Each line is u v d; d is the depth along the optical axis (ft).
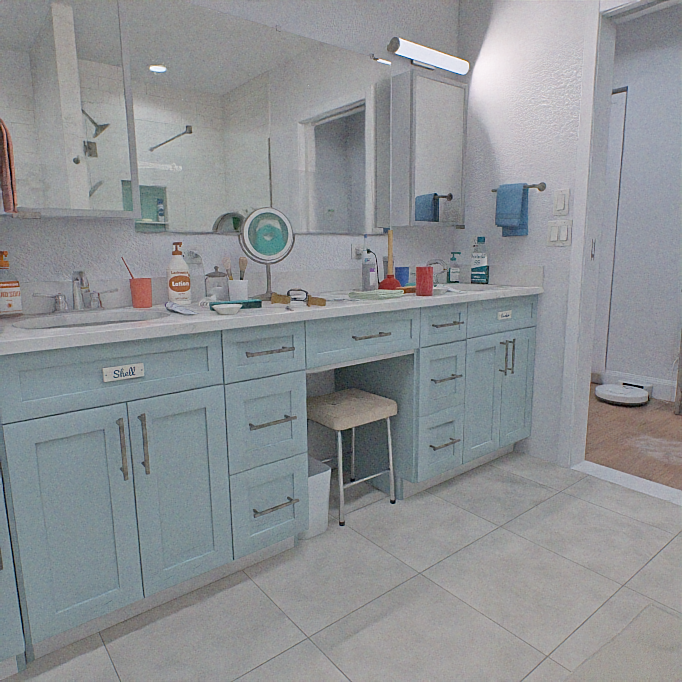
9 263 5.131
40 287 5.268
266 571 5.548
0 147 3.870
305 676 4.169
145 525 4.532
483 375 7.465
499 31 8.109
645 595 5.078
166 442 4.580
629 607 4.912
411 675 4.164
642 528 6.288
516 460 8.360
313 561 5.716
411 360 6.590
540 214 7.926
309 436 7.813
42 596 4.073
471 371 7.233
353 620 4.795
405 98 7.751
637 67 11.215
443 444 6.906
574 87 7.293
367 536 6.202
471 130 8.736
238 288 5.859
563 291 7.778
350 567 5.599
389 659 4.331
